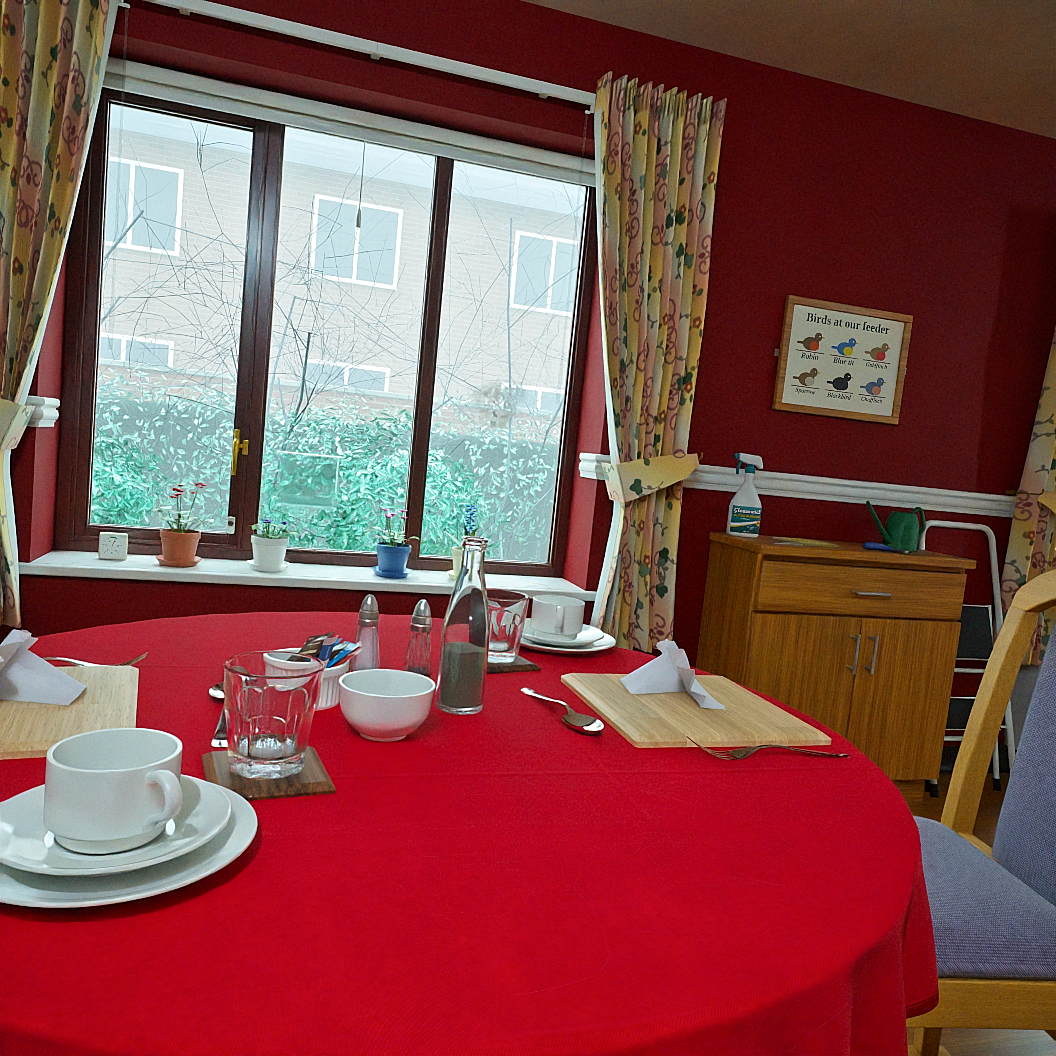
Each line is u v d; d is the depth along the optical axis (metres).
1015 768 1.400
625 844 0.670
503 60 2.467
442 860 0.615
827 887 0.633
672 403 2.628
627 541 2.604
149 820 0.550
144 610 2.365
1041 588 1.477
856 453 2.962
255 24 2.217
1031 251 3.070
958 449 3.082
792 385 2.847
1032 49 2.457
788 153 2.755
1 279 2.049
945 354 3.018
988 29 2.374
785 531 2.918
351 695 0.820
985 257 3.017
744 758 0.894
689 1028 0.461
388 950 0.501
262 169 2.539
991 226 3.009
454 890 0.575
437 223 2.701
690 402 2.620
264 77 2.358
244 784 0.691
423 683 0.890
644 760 0.862
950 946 1.110
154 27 2.208
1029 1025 1.117
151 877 0.545
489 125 2.538
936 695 2.780
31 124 2.031
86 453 2.511
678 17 2.468
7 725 0.756
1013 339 3.093
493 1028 0.443
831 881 0.643
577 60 2.527
